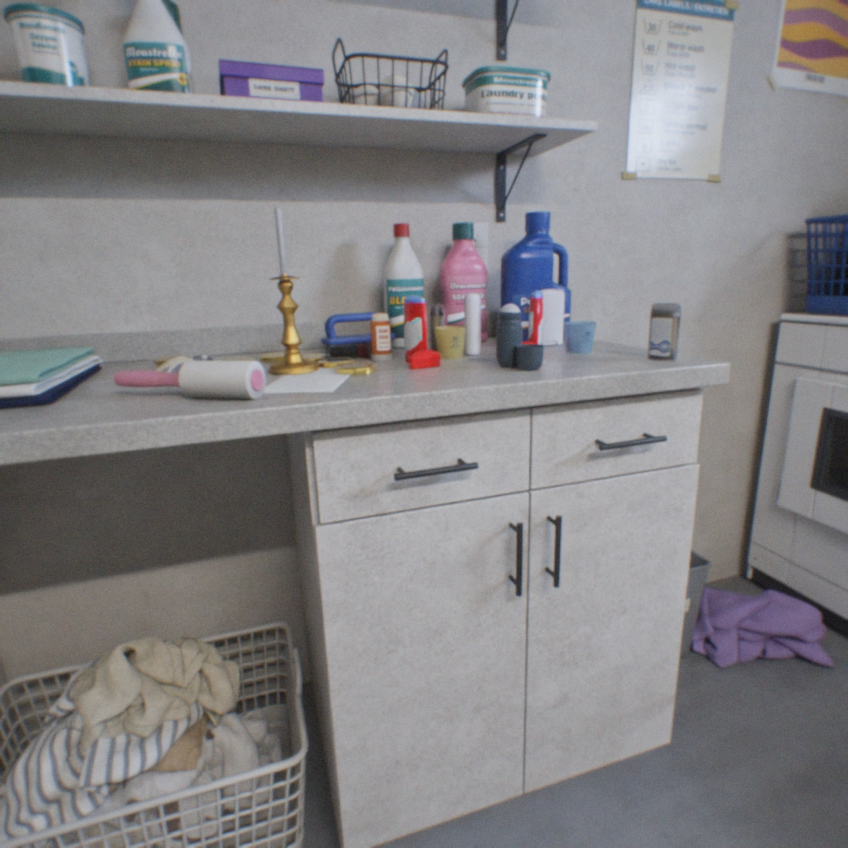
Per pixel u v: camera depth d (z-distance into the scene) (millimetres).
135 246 1103
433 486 827
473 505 856
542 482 889
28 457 616
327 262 1228
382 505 807
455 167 1269
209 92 1081
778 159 1553
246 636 1381
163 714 941
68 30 871
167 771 933
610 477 939
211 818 993
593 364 933
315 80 978
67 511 1180
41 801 863
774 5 1432
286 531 1349
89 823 827
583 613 985
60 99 826
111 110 885
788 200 1598
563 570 946
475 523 865
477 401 780
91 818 830
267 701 1309
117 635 1277
